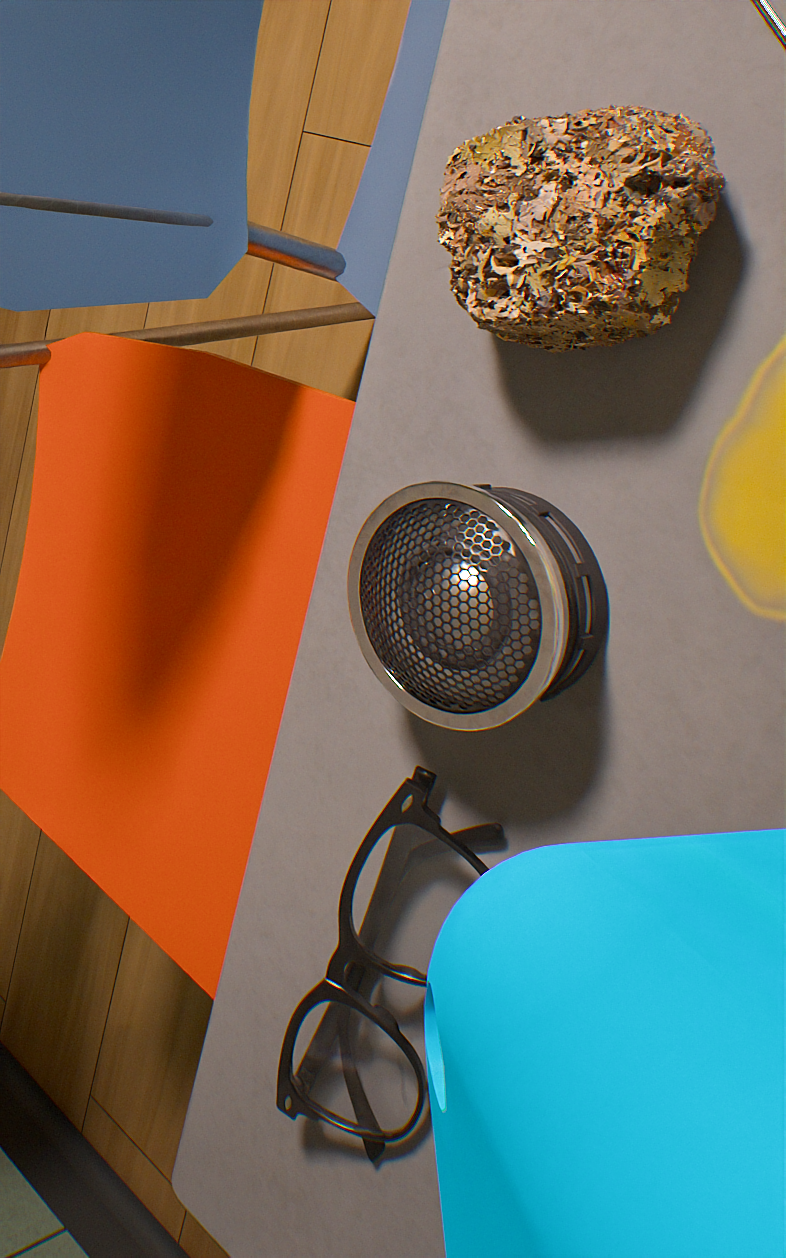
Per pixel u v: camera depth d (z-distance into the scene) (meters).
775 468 0.379
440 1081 0.052
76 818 1.028
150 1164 1.601
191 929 0.927
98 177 0.738
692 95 0.402
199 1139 0.539
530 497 0.430
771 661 0.378
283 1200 0.504
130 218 0.750
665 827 0.399
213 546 0.945
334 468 0.848
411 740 0.469
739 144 0.391
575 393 0.427
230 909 0.904
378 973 0.476
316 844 0.499
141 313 1.668
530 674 0.396
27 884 1.798
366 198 0.825
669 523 0.402
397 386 0.479
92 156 0.735
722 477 0.391
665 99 0.408
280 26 1.511
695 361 0.398
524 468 0.440
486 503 0.409
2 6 0.698
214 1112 0.533
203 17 0.760
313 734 0.502
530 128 0.402
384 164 0.822
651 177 0.375
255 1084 0.517
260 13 0.777
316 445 0.859
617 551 0.414
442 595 0.419
